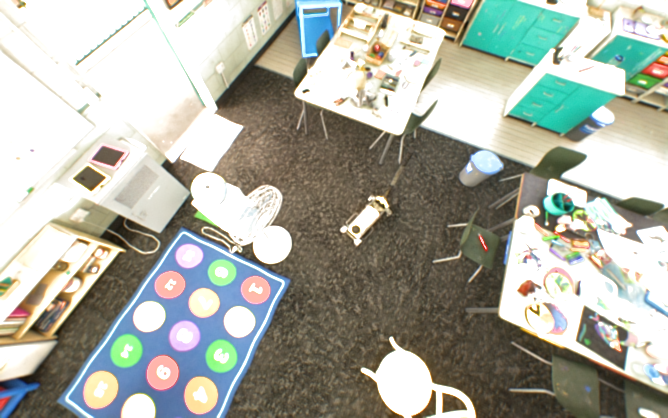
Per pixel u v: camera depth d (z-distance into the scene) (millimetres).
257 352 2278
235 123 3270
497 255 2700
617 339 1826
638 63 3238
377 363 2275
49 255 1961
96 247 2284
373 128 3312
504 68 3841
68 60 1774
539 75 2909
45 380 2147
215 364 2227
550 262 2036
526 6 3251
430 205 2904
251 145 3146
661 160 3261
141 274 2507
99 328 2311
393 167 3088
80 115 1964
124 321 2331
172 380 2171
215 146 3120
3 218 1767
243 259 2587
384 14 2921
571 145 3308
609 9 3336
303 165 3057
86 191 1909
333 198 2899
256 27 3427
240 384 2180
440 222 2826
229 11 2902
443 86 3651
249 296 2454
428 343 2351
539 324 1838
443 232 2781
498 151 3232
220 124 3253
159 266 2533
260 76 3610
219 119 3284
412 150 1846
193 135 3173
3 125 1607
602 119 2993
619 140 3367
